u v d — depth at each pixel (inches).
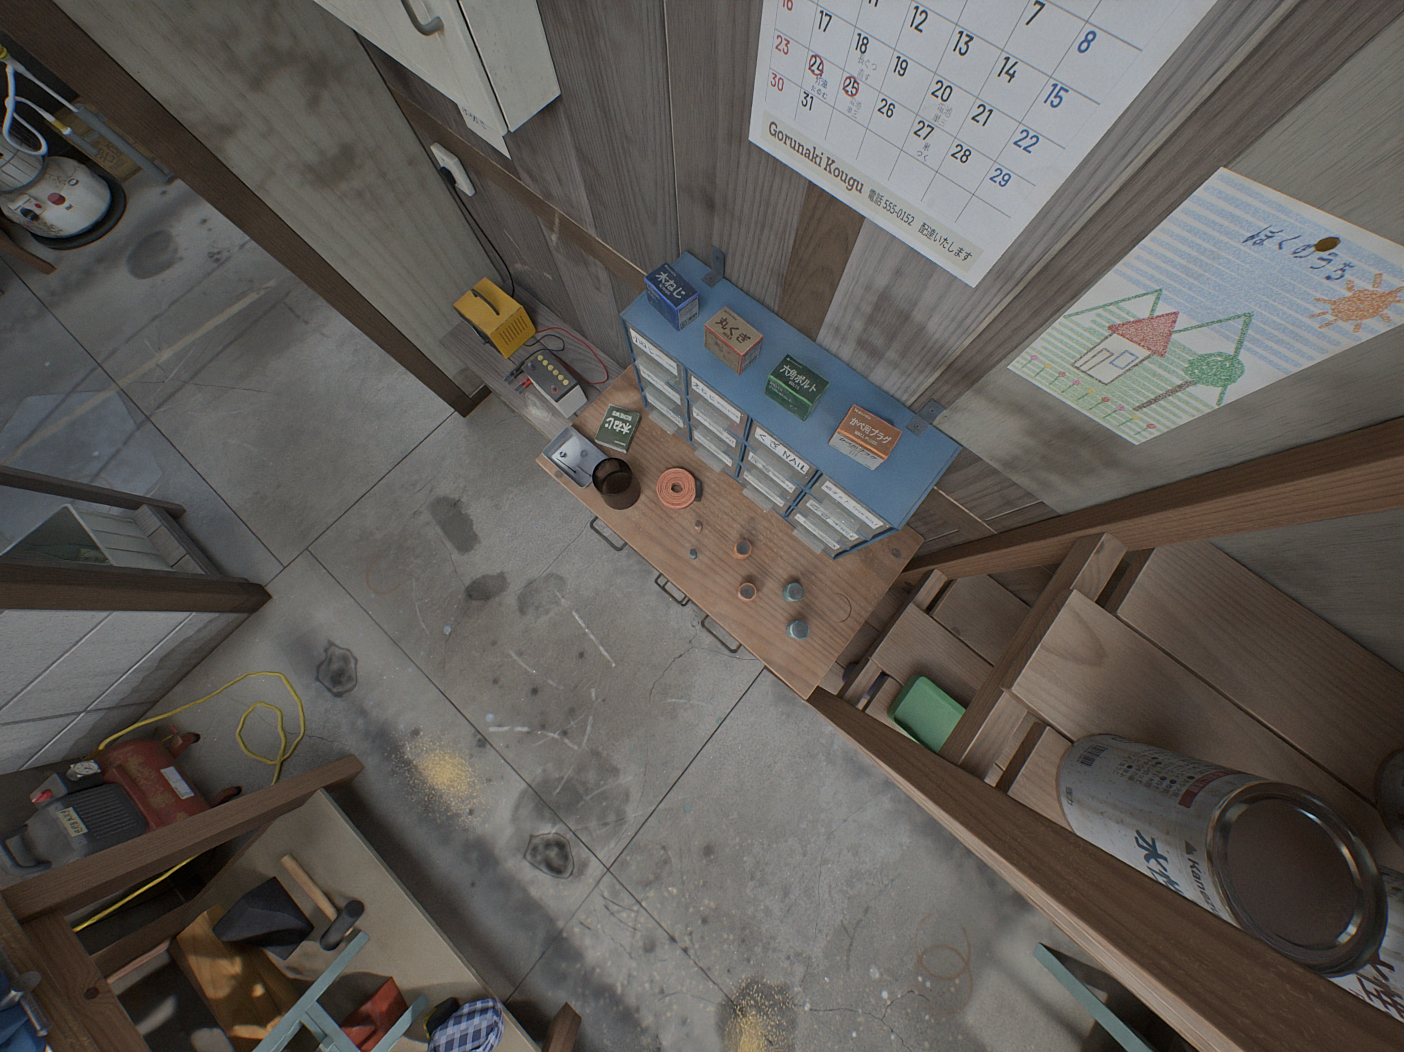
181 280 79.16
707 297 26.52
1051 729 16.53
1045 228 14.03
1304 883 11.08
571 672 62.12
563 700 61.21
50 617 44.56
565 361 54.08
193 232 81.84
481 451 70.59
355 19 24.51
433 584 65.32
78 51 26.61
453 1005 45.85
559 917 54.88
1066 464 20.32
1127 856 13.51
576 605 64.44
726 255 25.45
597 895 55.45
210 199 34.66
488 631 63.58
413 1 19.77
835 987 52.99
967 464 25.08
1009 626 31.52
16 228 82.28
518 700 61.24
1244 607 17.62
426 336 57.14
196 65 30.25
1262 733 16.47
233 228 82.03
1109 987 52.85
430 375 61.37
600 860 56.60
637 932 54.46
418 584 65.33
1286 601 17.67
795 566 34.25
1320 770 16.15
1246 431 14.47
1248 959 7.48
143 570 53.36
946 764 17.02
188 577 57.59
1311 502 13.08
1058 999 52.59
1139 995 37.84
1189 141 10.74
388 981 46.83
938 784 16.63
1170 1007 14.44
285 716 60.87
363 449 70.78
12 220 82.76
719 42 16.55
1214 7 9.15
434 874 56.11
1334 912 10.92
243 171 35.15
